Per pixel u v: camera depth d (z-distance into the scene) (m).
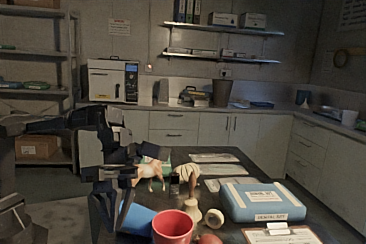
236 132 2.836
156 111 2.615
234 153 1.372
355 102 2.711
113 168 0.448
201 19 3.039
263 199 0.805
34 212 0.919
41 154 2.791
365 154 1.964
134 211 0.669
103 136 0.443
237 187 0.875
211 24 2.877
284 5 3.166
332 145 2.309
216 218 0.728
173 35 3.032
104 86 2.454
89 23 2.841
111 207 0.408
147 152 0.422
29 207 0.946
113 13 2.857
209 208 0.841
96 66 2.393
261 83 3.373
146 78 3.097
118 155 0.443
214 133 2.793
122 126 0.493
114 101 2.511
